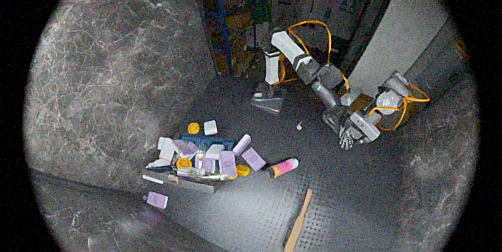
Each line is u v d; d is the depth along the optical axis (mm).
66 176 239
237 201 642
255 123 850
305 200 576
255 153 730
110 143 416
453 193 234
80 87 258
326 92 445
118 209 365
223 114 888
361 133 764
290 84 2144
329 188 650
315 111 882
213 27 1664
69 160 252
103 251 158
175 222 573
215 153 620
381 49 970
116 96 400
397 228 468
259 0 1595
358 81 1401
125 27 330
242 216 606
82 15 179
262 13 1840
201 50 799
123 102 438
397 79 284
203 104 932
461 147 251
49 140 182
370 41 977
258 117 870
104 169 399
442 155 353
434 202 317
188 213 609
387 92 280
